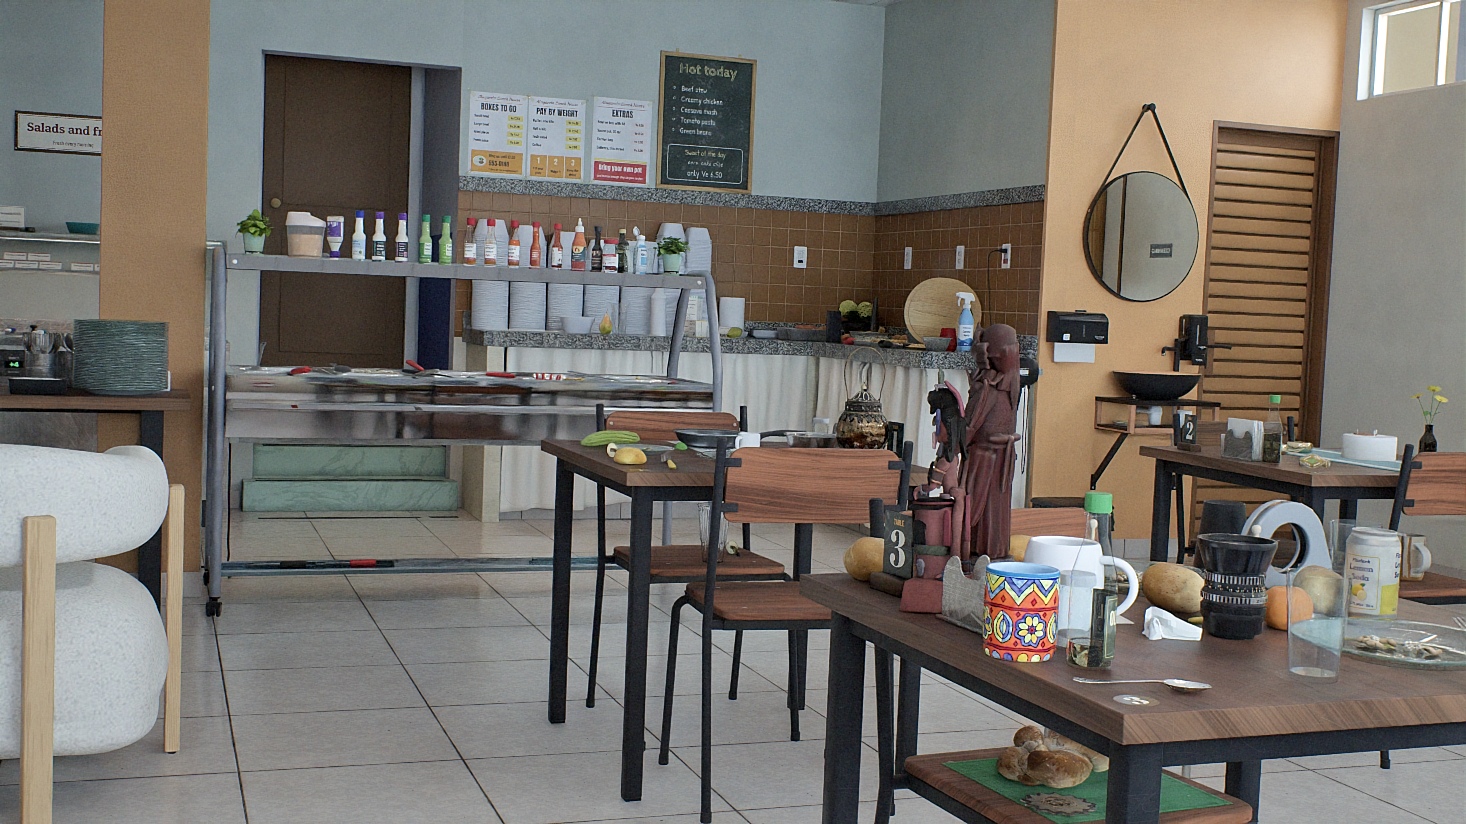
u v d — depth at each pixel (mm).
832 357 8289
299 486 8166
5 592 3452
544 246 8481
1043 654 1775
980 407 2121
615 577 6611
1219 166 7906
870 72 9201
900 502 3603
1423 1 7567
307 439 5599
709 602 3548
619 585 6430
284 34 8114
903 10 8975
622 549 4394
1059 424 7576
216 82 8023
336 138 9402
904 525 2160
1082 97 7488
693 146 8871
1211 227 7772
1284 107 7866
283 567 5919
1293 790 3964
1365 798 3922
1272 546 1931
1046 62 7516
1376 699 1666
